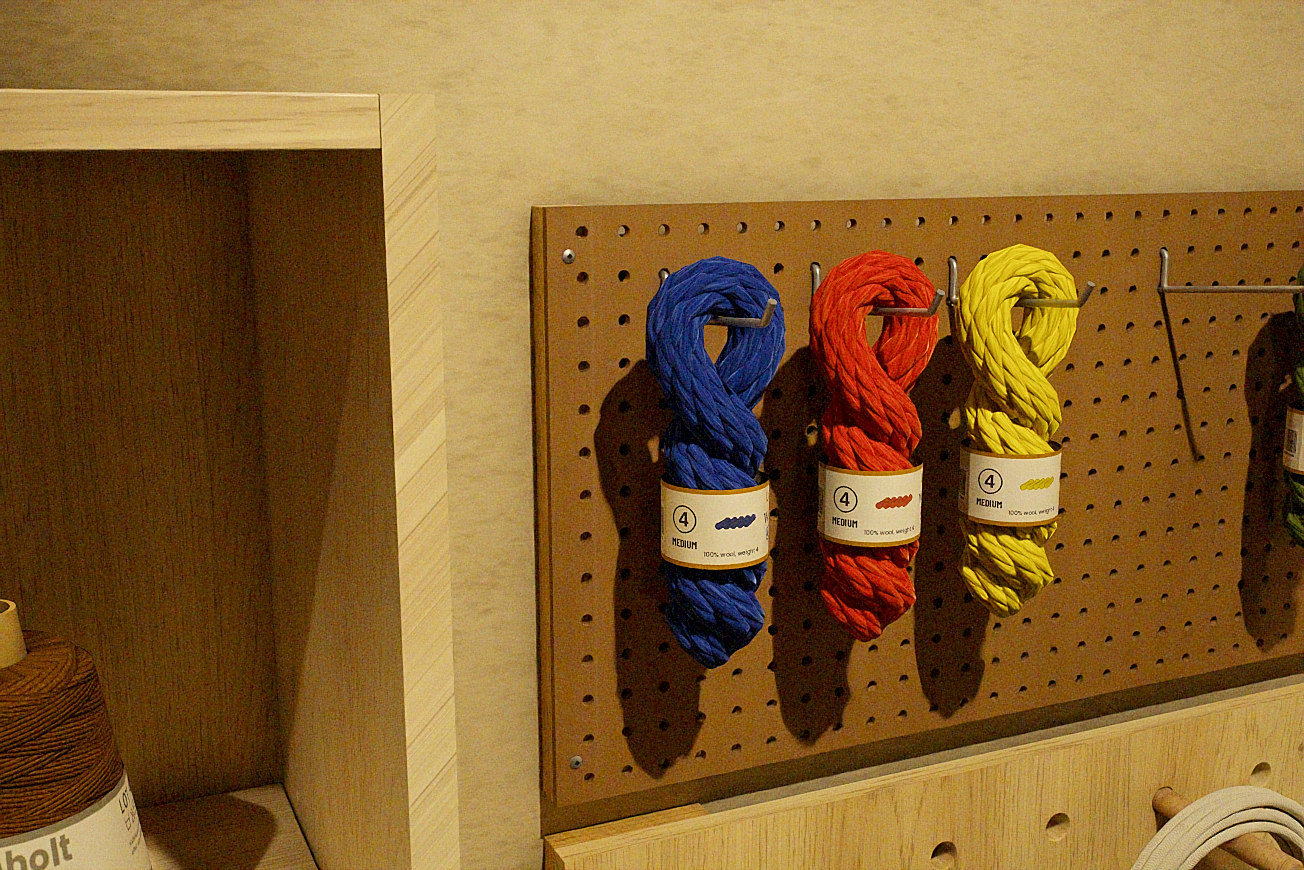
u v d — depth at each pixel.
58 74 0.676
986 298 0.806
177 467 0.722
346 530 0.553
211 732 0.756
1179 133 0.975
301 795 0.721
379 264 0.463
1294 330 1.023
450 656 0.489
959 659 0.947
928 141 0.890
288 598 0.704
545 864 0.868
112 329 0.697
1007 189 0.923
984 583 0.849
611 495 0.814
